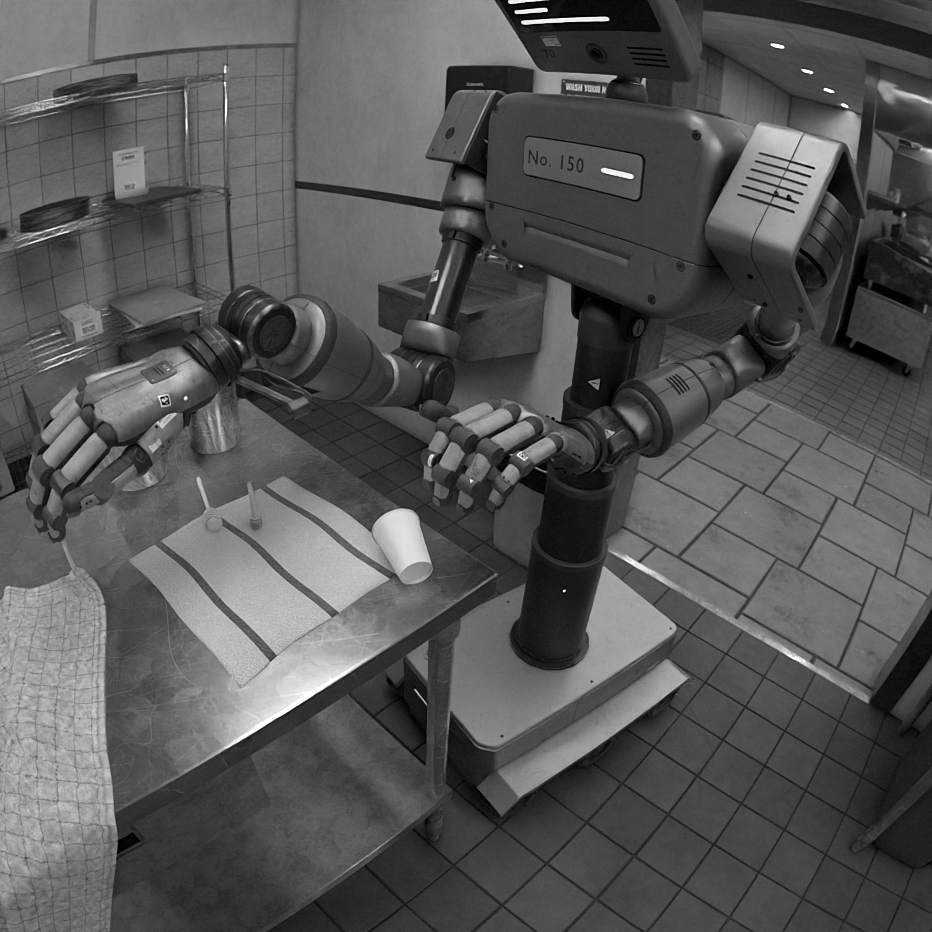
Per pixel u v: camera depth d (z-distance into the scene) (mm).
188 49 2086
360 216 2608
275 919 914
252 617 745
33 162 1853
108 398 637
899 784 1259
